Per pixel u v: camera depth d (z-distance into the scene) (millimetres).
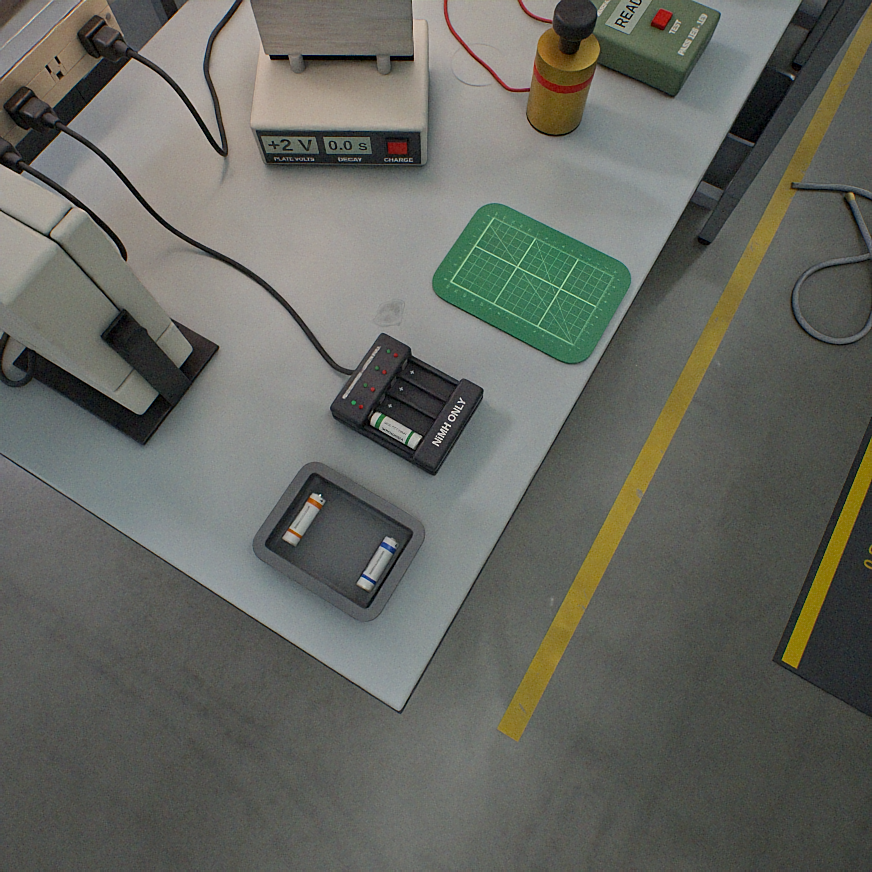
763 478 1542
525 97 755
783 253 1736
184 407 635
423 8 799
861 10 1099
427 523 599
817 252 1737
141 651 1420
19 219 427
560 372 647
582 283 674
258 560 589
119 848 1302
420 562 588
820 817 1320
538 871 1290
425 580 583
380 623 572
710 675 1405
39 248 418
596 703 1388
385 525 595
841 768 1348
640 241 694
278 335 659
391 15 627
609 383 1618
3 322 523
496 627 1436
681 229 1759
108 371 525
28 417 632
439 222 701
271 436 626
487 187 716
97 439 625
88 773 1345
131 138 737
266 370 647
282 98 676
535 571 1474
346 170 723
